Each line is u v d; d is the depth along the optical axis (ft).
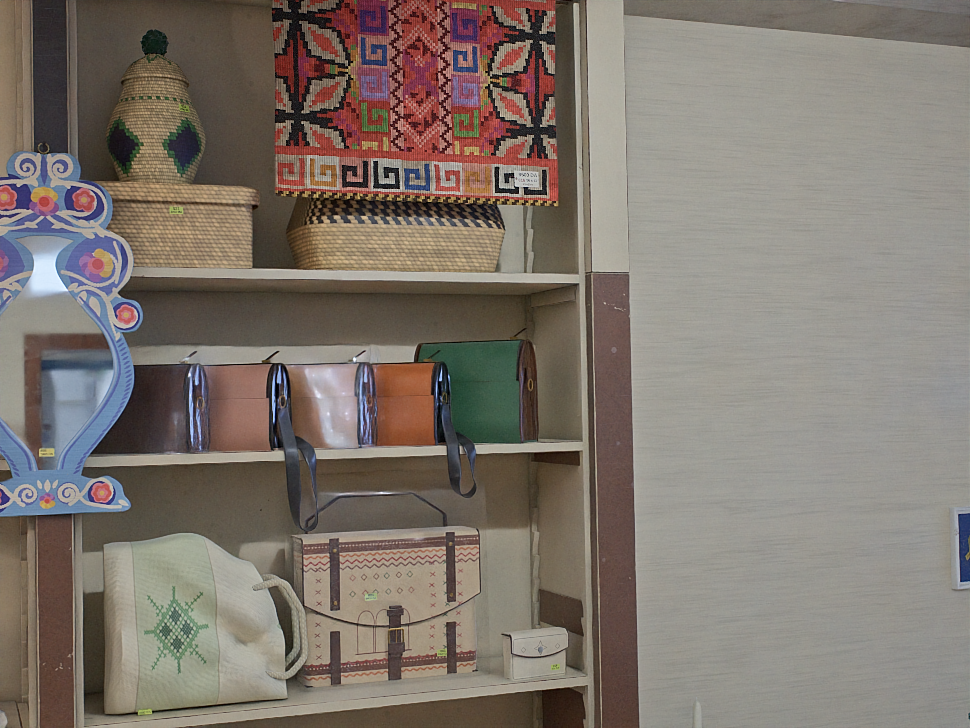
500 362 8.724
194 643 7.941
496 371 8.724
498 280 8.669
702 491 10.234
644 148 10.154
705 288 10.302
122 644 7.764
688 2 9.841
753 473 10.399
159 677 7.841
